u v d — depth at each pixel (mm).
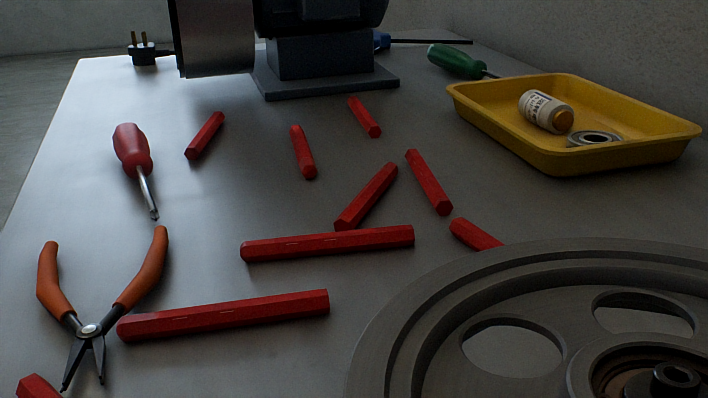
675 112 656
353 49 810
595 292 267
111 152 627
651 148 537
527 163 568
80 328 348
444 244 442
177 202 517
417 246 440
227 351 344
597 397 203
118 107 765
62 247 455
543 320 251
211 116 679
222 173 569
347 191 526
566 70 828
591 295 265
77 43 5324
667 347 220
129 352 346
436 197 482
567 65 824
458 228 441
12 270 428
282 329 360
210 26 710
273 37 801
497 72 857
